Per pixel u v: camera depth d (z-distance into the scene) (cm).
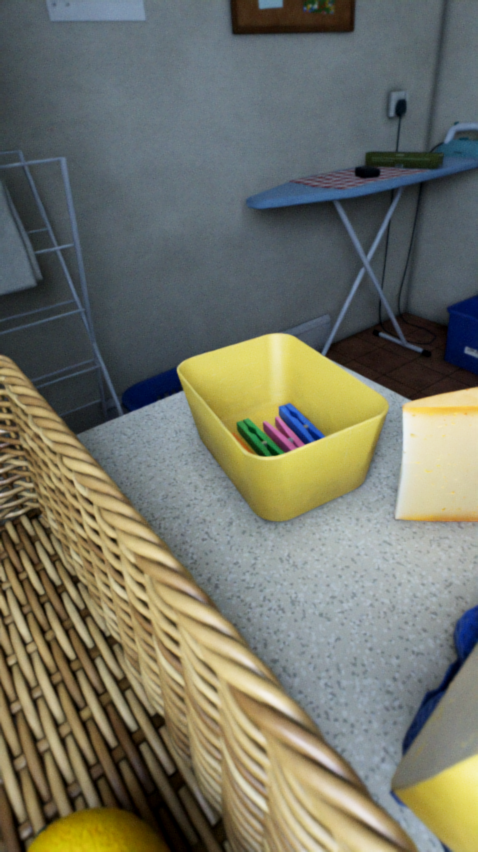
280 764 11.2
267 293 207.6
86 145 141.2
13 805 19.7
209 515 33.2
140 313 175.8
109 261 160.5
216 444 34.5
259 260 197.2
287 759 10.2
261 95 166.4
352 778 9.9
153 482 36.5
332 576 28.3
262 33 157.2
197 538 31.5
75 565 27.6
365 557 29.3
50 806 19.5
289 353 41.1
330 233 213.9
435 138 221.2
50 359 163.3
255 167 177.3
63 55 128.5
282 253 202.7
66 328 161.9
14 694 23.5
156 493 35.4
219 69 154.1
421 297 262.3
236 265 191.5
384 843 8.8
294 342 40.2
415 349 234.1
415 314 270.2
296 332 226.3
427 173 172.3
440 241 239.6
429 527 30.9
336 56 176.9
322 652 24.6
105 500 16.9
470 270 232.3
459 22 194.3
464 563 28.4
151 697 22.0
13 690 23.6
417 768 12.7
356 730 21.5
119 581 19.6
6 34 119.8
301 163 188.5
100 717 22.1
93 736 21.6
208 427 34.5
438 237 239.6
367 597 27.0
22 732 21.9
